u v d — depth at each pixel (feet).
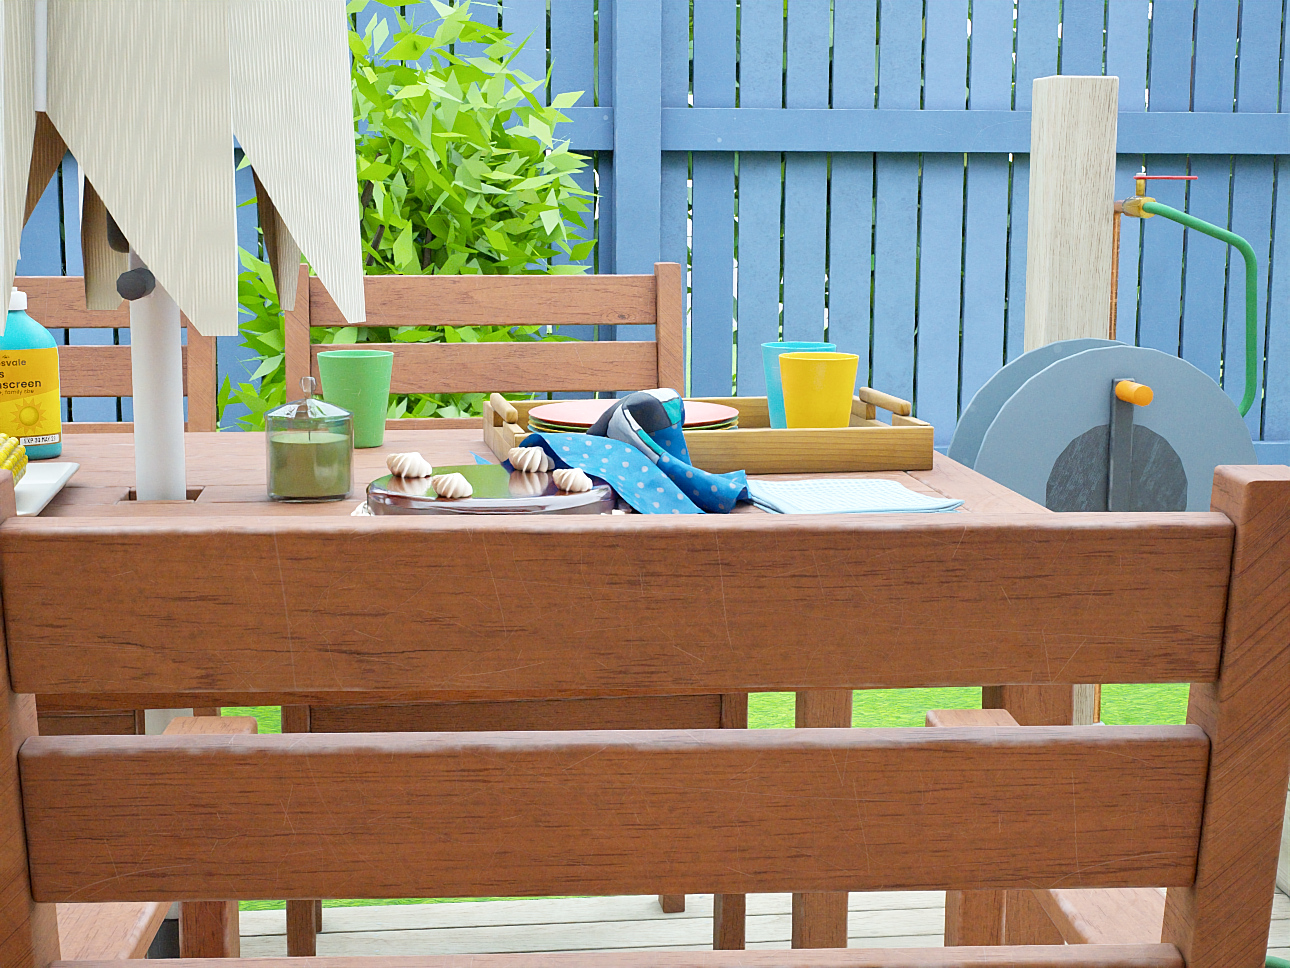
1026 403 7.888
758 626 2.433
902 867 2.551
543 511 4.696
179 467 5.457
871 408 6.567
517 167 12.210
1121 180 14.873
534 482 4.952
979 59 14.600
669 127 14.245
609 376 8.623
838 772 2.502
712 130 14.286
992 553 2.417
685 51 14.330
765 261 14.640
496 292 8.552
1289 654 2.463
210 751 2.453
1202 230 8.102
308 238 5.249
